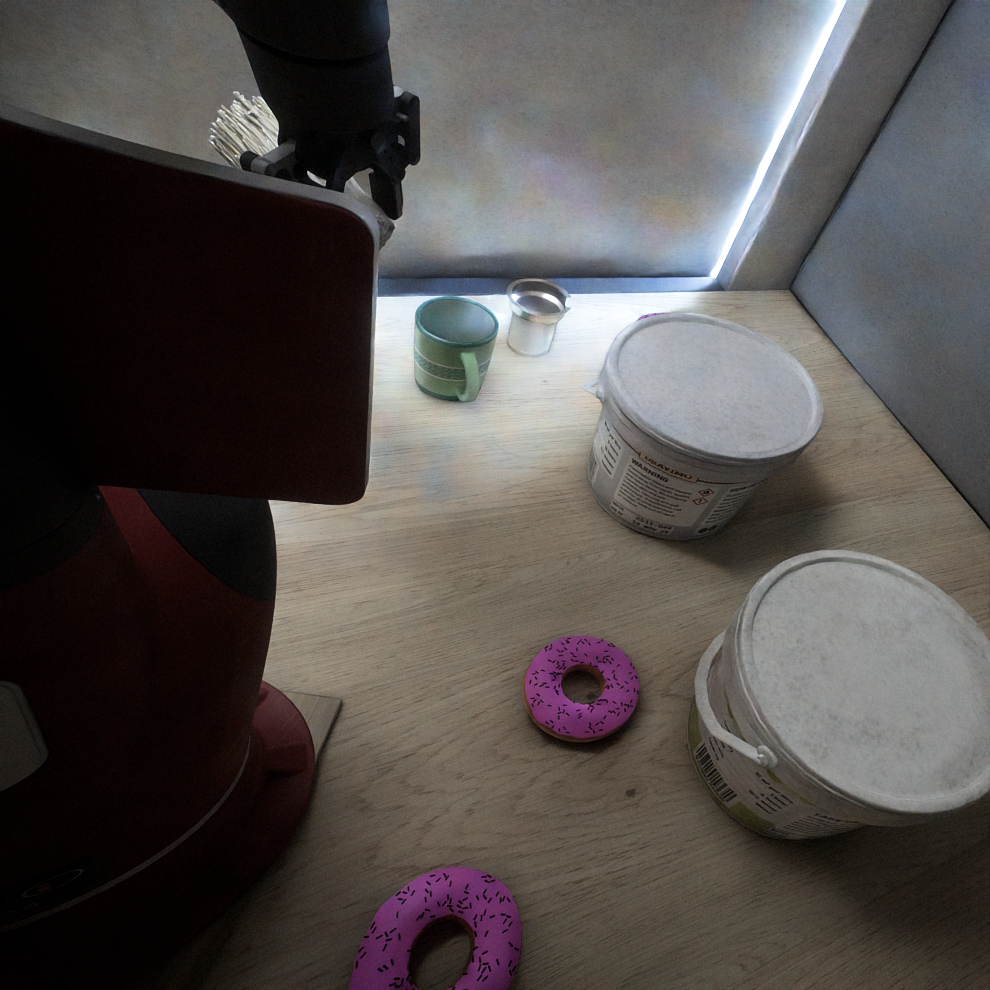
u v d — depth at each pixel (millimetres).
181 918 530
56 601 298
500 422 928
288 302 237
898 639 636
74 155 202
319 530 758
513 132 956
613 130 1009
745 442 749
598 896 615
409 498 814
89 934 507
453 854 604
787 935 638
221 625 397
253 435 283
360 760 629
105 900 487
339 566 738
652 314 1123
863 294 1205
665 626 801
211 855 537
